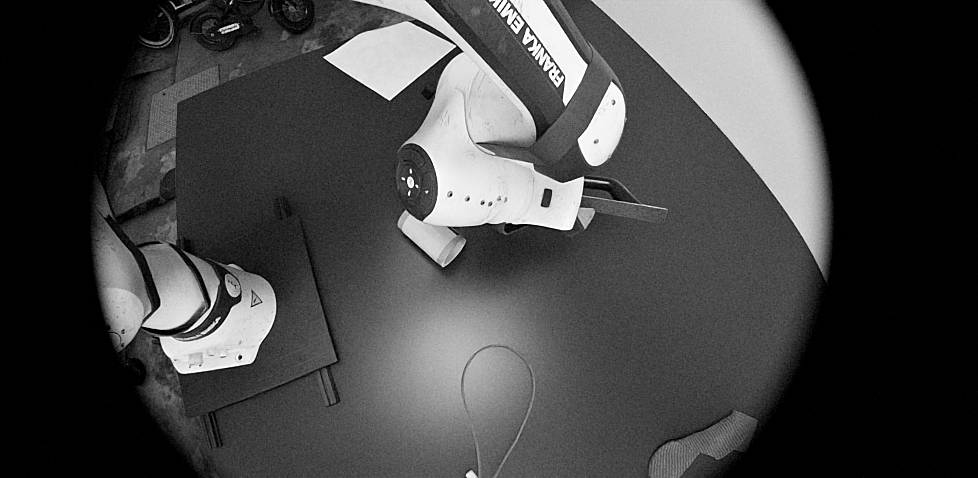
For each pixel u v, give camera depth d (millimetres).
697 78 772
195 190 679
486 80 268
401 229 604
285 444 479
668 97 810
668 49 816
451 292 591
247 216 653
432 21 163
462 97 281
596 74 212
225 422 487
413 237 586
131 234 1481
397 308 578
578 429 495
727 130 750
